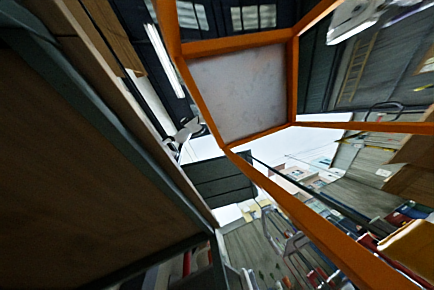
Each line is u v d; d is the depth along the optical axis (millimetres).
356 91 3999
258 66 285
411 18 2674
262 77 302
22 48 118
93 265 367
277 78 319
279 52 286
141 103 1952
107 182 253
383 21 3003
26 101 158
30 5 127
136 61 1877
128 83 1772
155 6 118
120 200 287
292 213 103
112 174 248
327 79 4594
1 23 106
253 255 3283
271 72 304
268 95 335
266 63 288
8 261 261
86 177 233
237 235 3891
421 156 557
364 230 1314
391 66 3175
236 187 3117
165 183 266
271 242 1590
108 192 265
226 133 348
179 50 191
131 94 1823
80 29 155
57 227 263
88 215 276
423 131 177
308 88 5394
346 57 3854
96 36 310
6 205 208
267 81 313
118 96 190
